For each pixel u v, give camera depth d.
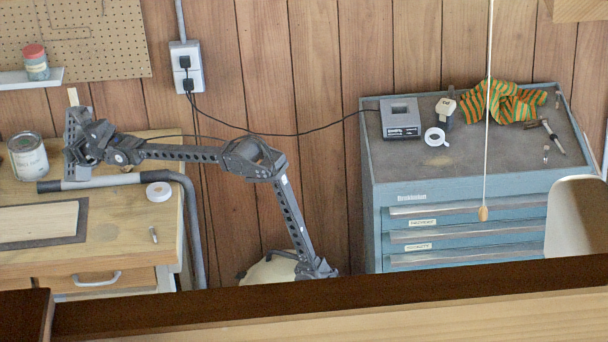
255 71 3.903
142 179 3.752
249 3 3.743
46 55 3.750
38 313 0.771
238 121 4.019
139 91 3.903
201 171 4.135
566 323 0.823
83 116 3.300
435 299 0.802
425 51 3.925
